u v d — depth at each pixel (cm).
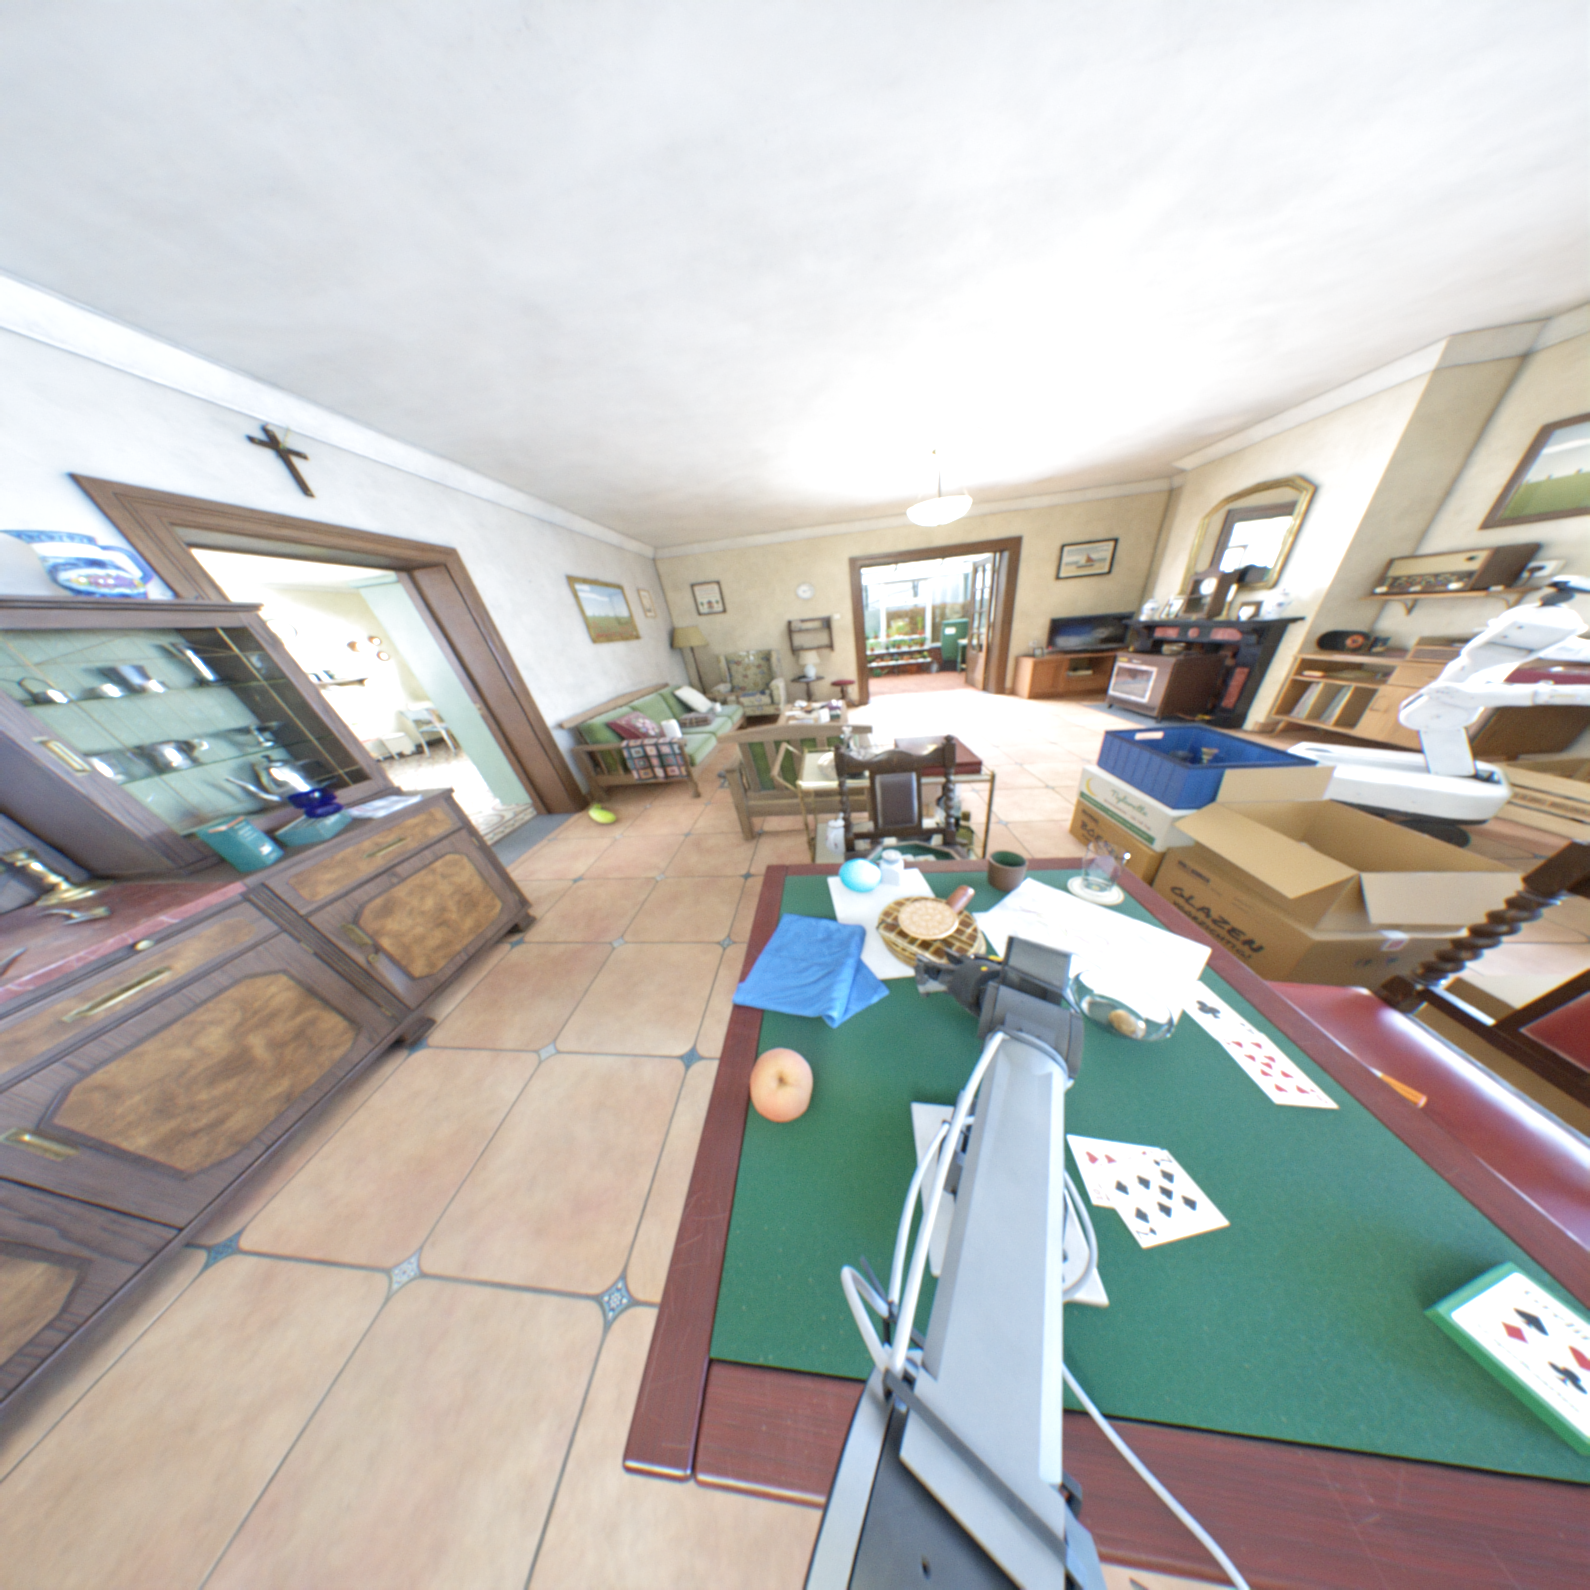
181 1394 68.5
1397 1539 24.6
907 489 338.3
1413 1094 60.3
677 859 216.5
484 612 227.6
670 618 503.9
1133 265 128.4
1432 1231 35.6
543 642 274.9
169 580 118.9
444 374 144.4
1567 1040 56.6
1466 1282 33.0
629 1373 66.0
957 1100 37.8
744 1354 33.2
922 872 91.9
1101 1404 29.6
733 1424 30.3
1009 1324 17.1
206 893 88.9
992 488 362.2
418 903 131.0
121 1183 75.3
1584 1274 32.7
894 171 93.7
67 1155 69.0
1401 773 166.7
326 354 129.7
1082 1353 31.7
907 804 133.7
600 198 92.8
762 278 118.7
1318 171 104.4
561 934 169.0
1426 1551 24.2
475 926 149.6
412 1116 106.9
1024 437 255.7
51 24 61.0
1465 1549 24.1
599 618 344.7
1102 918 73.4
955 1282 18.4
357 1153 100.0
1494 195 117.0
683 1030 122.4
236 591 405.6
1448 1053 65.6
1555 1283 32.5
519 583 258.9
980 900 81.2
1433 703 154.0
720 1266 37.9
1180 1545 25.0
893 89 79.0
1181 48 77.5
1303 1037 51.4
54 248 91.2
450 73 70.5
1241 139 94.8
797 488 306.5
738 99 78.1
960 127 86.5
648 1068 112.6
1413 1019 73.7
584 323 128.3
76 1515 59.3
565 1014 131.9
